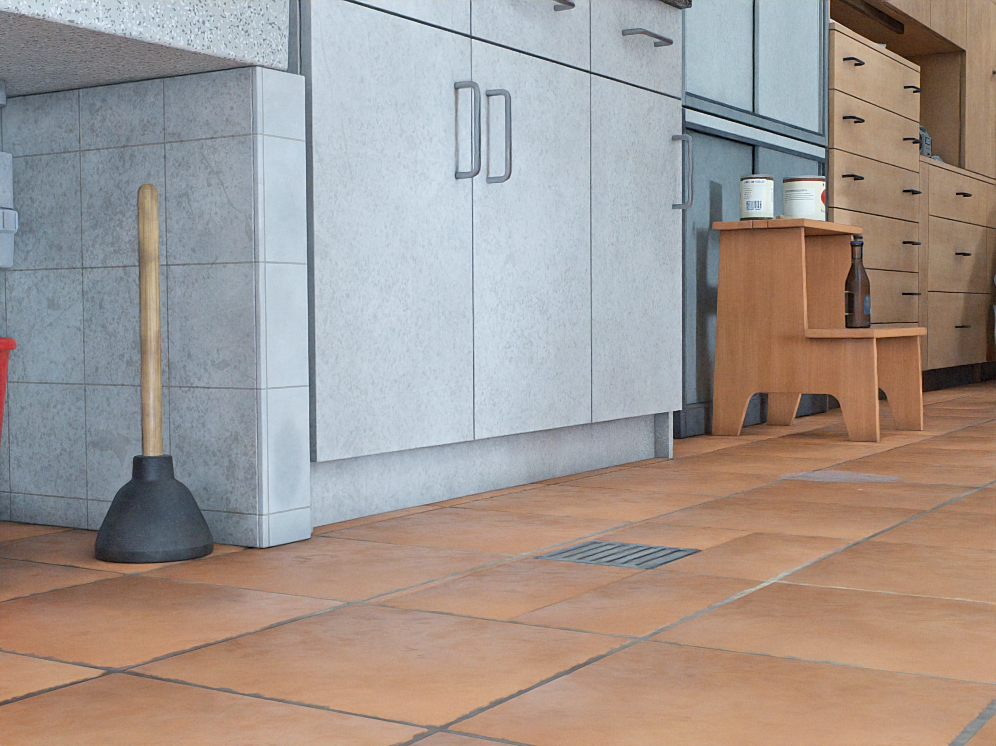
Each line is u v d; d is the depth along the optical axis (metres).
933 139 5.182
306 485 1.752
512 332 2.175
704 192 3.258
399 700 1.019
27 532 1.829
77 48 1.550
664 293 2.633
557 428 2.402
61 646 1.193
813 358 3.078
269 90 1.679
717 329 3.193
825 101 3.881
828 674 1.084
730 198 3.388
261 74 1.667
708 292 3.288
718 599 1.370
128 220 1.781
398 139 1.914
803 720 0.961
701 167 3.241
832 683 1.057
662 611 1.317
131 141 1.772
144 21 1.503
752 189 3.200
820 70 3.876
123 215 1.785
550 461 2.384
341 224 1.813
